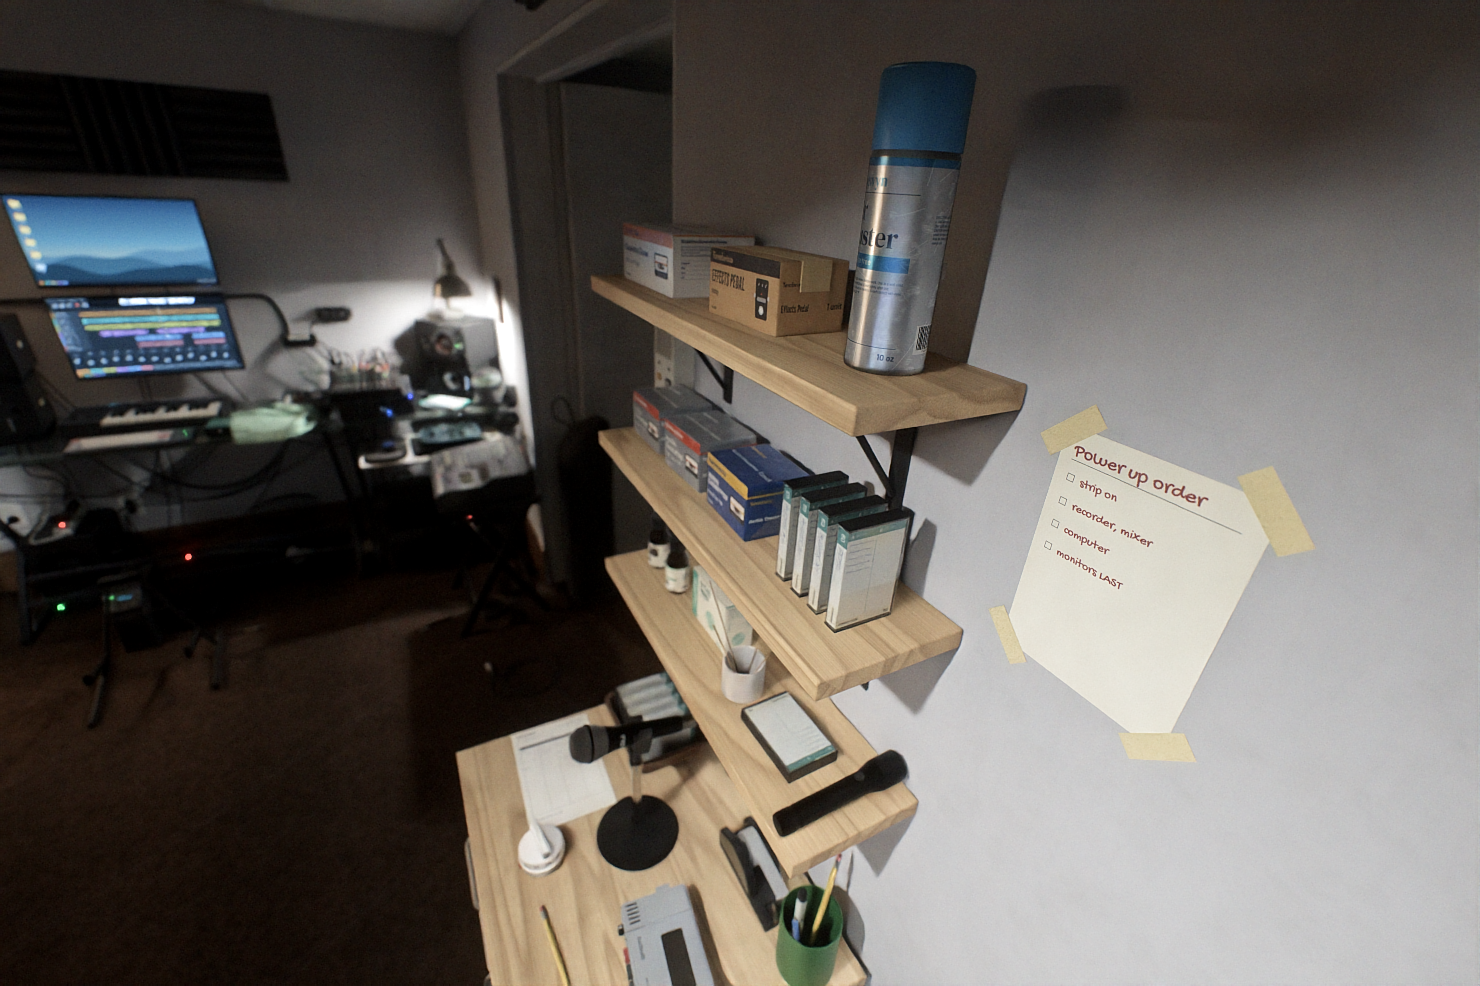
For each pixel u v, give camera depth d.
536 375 2.522
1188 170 0.369
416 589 2.857
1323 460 0.336
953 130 0.415
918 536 0.628
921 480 0.611
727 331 0.599
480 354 2.928
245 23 2.347
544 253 2.350
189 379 2.699
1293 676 0.365
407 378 2.934
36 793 1.865
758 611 0.599
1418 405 0.301
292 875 1.690
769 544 0.712
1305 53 0.316
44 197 2.217
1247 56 0.336
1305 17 0.313
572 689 2.353
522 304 2.387
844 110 0.620
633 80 3.035
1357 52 0.299
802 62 0.665
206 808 1.850
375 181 2.723
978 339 0.523
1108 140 0.406
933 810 0.679
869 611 0.588
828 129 0.646
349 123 2.604
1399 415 0.307
